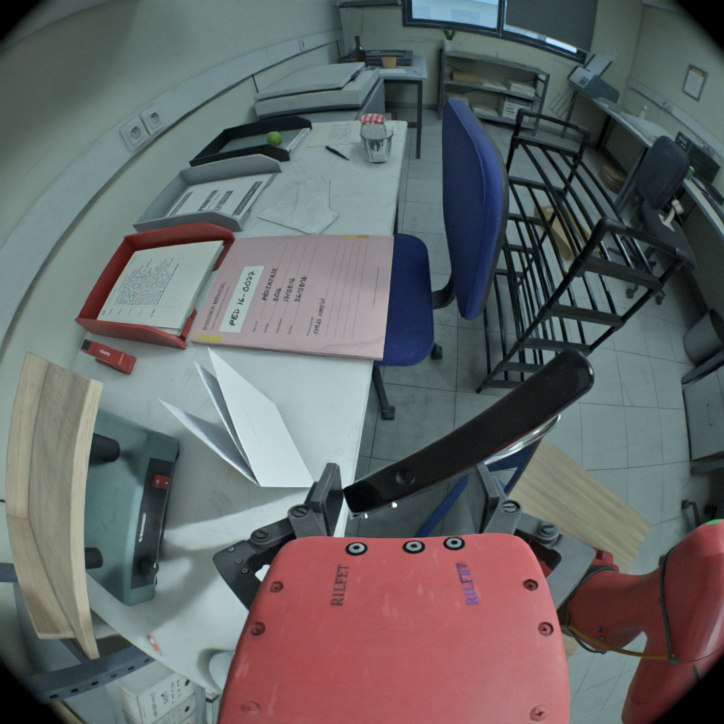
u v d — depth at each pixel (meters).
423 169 1.849
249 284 0.476
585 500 0.388
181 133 0.653
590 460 0.923
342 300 0.442
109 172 0.447
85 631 0.098
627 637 0.107
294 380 0.405
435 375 1.165
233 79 0.743
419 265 0.835
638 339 1.124
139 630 0.227
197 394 0.408
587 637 0.141
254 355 0.429
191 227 0.508
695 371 0.855
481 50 1.674
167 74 0.473
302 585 0.073
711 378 0.708
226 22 0.540
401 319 0.751
